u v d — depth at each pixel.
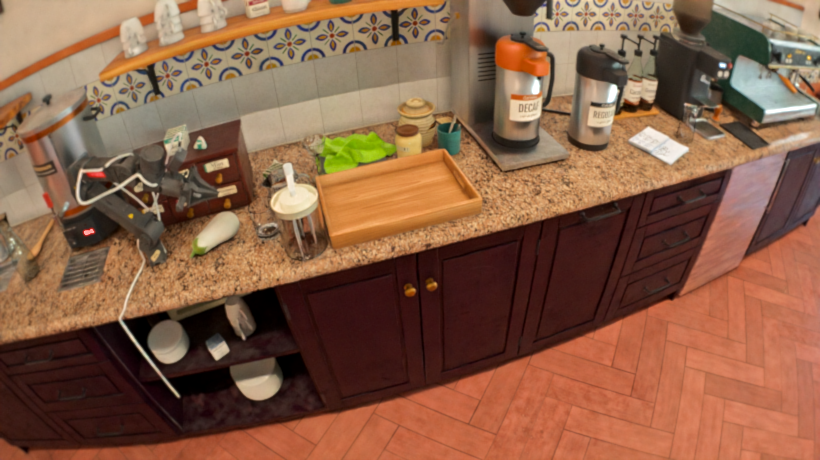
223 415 1.580
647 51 1.857
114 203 1.021
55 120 0.929
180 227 1.254
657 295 1.932
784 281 2.092
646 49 1.848
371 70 1.554
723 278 2.177
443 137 1.449
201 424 1.537
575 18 1.654
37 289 1.034
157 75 1.282
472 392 1.801
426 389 1.823
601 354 1.895
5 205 1.254
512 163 1.380
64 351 1.042
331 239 1.133
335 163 1.458
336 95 1.570
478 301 1.474
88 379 1.144
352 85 1.567
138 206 1.184
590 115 1.413
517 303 1.551
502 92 1.362
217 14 1.106
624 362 1.846
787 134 1.660
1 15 0.864
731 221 1.813
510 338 1.681
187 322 1.488
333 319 1.311
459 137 1.465
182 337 1.354
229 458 1.540
